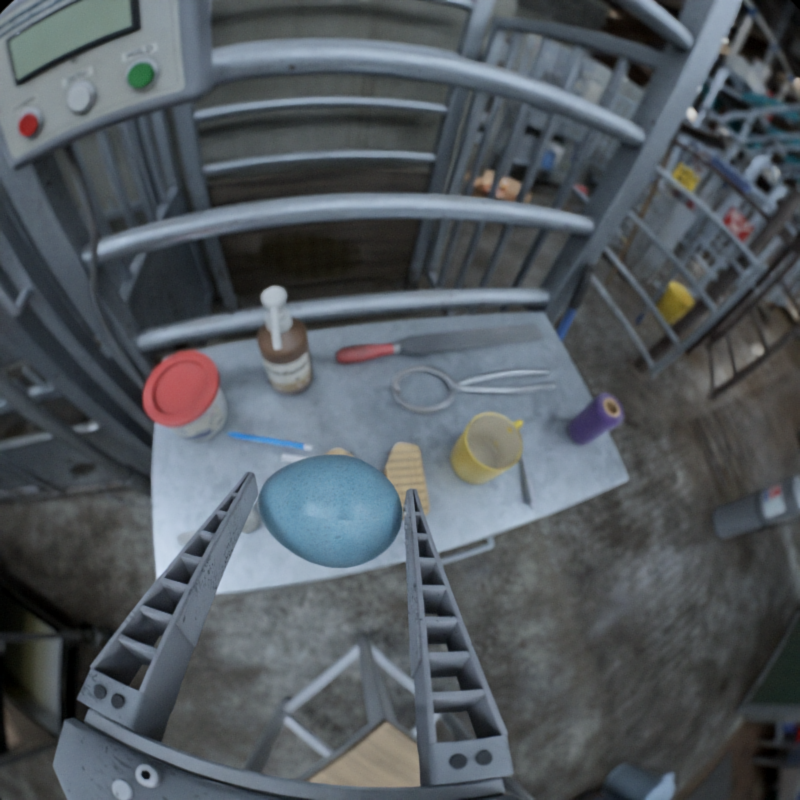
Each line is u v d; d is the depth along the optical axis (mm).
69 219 266
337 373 553
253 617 944
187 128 707
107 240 324
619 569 1203
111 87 114
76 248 296
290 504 141
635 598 1138
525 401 585
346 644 955
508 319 684
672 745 721
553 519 1287
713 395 1493
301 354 447
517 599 1107
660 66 245
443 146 1050
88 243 324
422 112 1017
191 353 427
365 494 145
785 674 663
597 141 2585
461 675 86
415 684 84
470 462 440
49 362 418
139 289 678
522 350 646
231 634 896
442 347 598
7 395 359
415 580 110
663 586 1173
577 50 418
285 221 411
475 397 572
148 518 1023
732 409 1908
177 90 147
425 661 80
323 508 137
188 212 1110
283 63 218
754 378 2265
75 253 295
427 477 490
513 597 1110
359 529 138
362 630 989
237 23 513
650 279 2551
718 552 1287
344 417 516
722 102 1651
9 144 88
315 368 551
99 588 834
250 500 148
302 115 920
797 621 958
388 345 568
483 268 2027
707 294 1221
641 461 1500
